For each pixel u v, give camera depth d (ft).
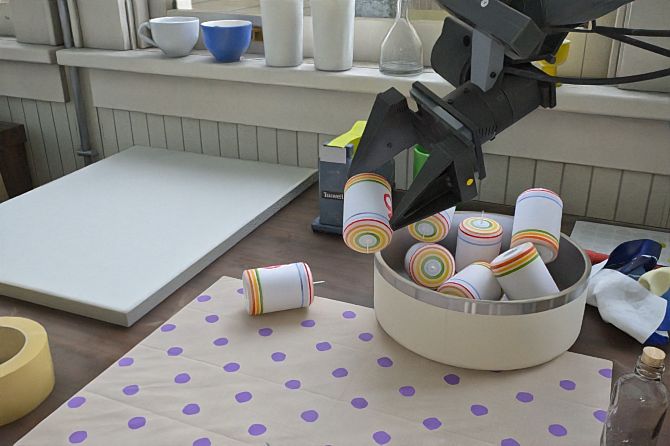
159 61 3.886
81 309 2.423
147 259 2.716
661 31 1.866
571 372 2.100
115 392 2.023
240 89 3.917
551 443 1.815
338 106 3.700
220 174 3.647
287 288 2.360
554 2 1.894
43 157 4.889
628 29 1.943
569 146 3.273
